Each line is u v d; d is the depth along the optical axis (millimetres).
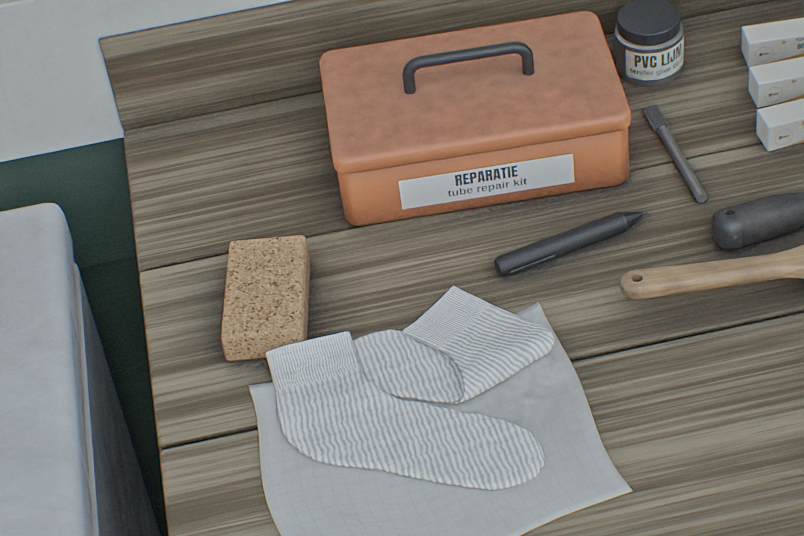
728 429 1272
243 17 1547
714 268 1339
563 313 1375
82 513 1290
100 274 1717
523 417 1299
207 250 1472
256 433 1316
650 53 1547
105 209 1664
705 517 1216
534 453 1268
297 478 1279
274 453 1299
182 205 1518
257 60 1579
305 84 1606
